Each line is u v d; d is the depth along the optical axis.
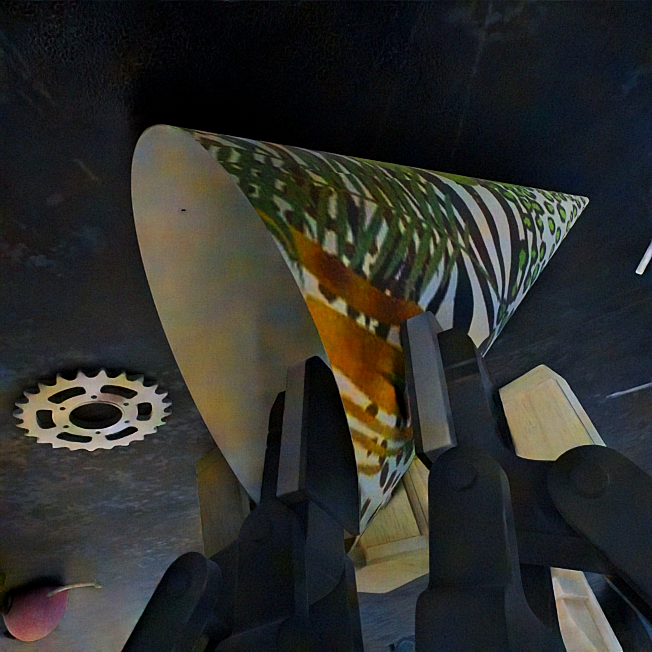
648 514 0.074
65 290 0.220
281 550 0.101
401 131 0.199
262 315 0.232
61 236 0.200
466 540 0.084
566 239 0.265
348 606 0.108
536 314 0.308
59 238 0.201
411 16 0.169
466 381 0.110
